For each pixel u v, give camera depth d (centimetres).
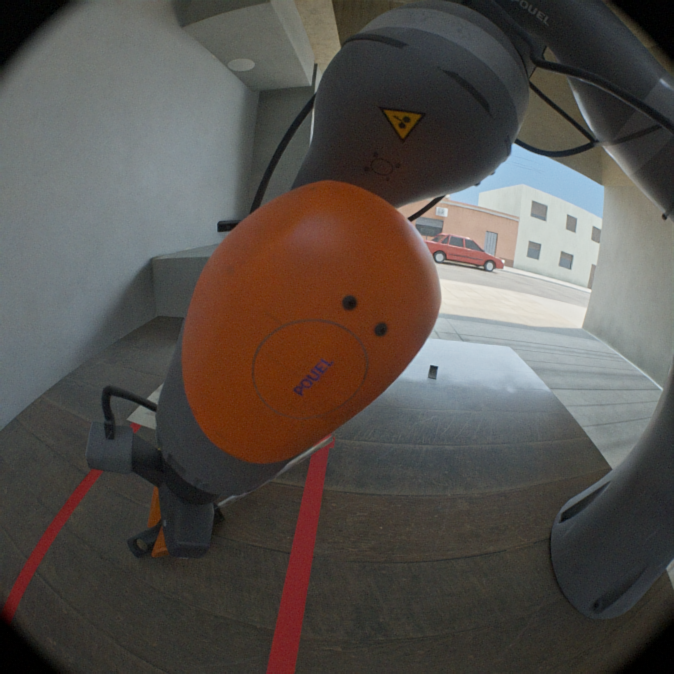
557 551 19.6
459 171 13.3
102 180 56.9
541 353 285.2
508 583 18.7
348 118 12.1
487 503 30.8
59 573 10.5
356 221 10.1
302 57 100.9
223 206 149.7
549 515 26.4
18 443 23.6
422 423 48.0
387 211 11.0
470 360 73.0
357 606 18.9
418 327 12.2
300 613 17.7
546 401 54.0
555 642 8.6
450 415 50.2
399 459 39.8
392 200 18.2
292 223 9.7
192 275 97.4
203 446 12.7
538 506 28.4
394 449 41.8
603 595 10.1
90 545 16.9
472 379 63.3
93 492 24.2
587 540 16.3
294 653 13.2
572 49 5.5
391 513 30.6
